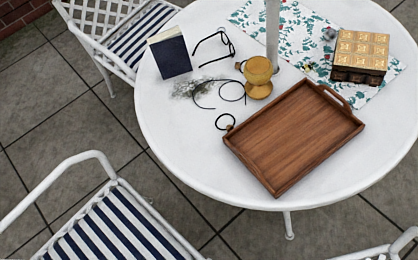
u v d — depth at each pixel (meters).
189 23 1.341
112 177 1.338
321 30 1.225
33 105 2.166
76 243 1.212
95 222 1.242
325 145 1.000
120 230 1.212
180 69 1.196
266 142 1.031
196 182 1.002
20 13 2.485
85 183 1.839
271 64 1.026
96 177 1.848
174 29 1.081
